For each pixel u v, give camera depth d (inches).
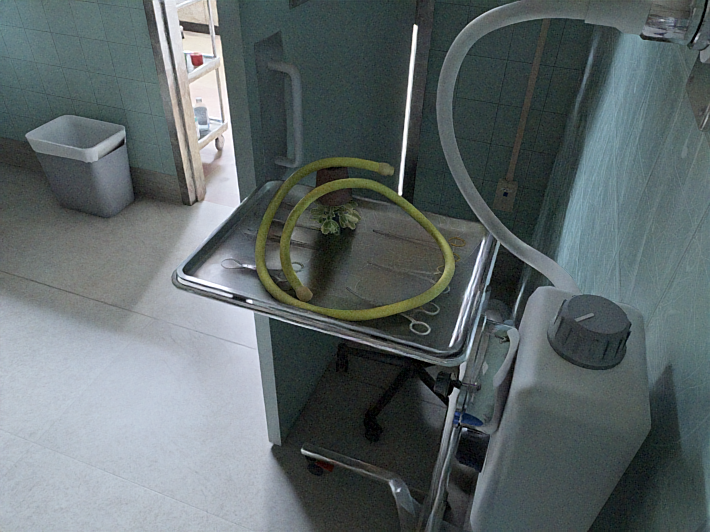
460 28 71.55
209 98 150.38
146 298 86.58
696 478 8.68
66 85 101.12
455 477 64.01
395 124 76.46
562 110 73.13
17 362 75.69
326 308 30.64
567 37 67.84
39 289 87.53
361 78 59.24
